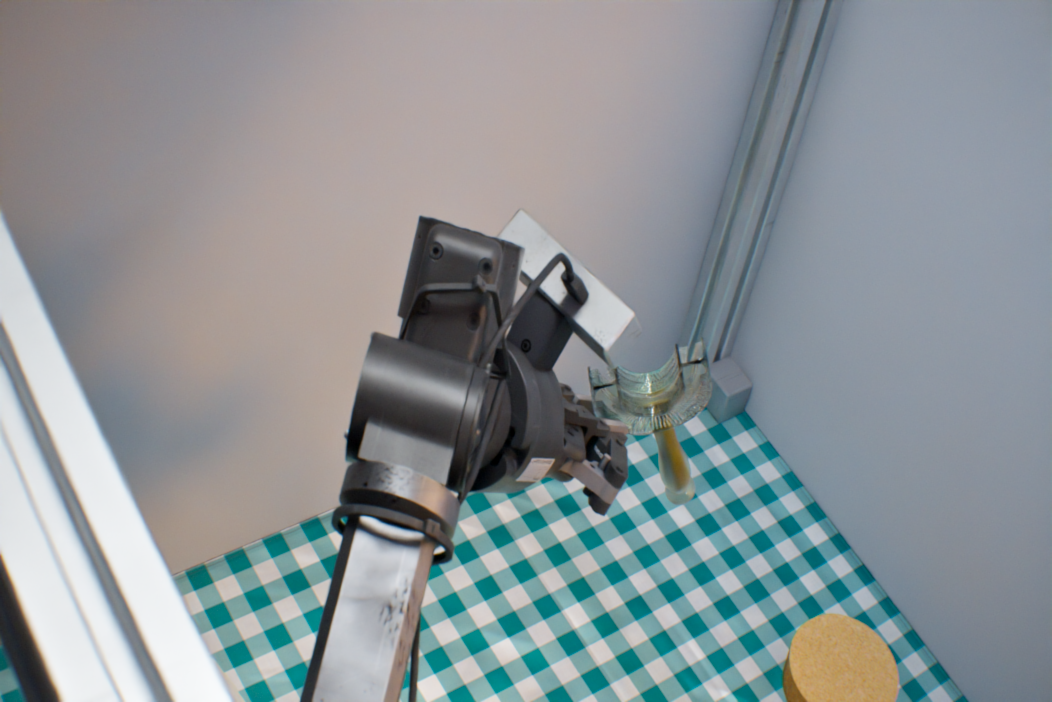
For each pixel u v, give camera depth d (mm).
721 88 1351
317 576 1336
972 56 1198
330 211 1152
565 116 1248
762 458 1529
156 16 947
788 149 1397
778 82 1348
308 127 1086
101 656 351
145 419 1167
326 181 1130
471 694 1287
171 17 954
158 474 1214
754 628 1388
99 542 371
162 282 1091
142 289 1083
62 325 1056
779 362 1502
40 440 396
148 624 359
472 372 710
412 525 677
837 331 1419
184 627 360
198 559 1313
